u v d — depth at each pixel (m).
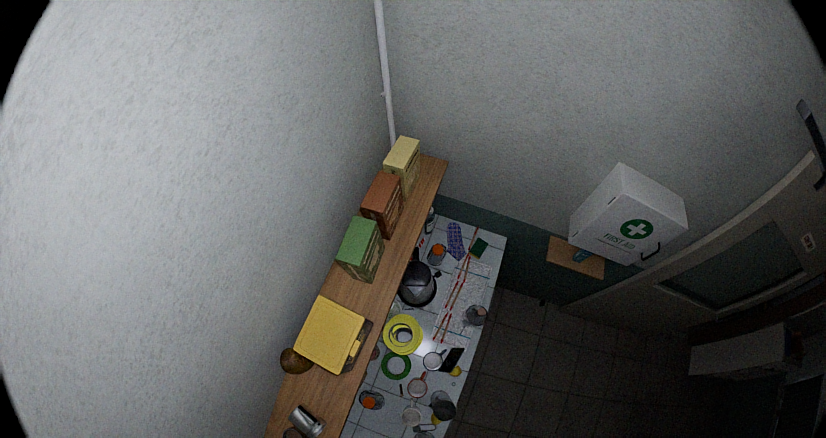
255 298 0.459
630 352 1.746
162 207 0.217
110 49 0.069
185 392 0.281
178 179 0.231
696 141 0.415
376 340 0.686
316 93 0.438
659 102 0.409
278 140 0.395
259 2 0.214
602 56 0.404
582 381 1.689
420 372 1.049
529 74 0.539
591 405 1.597
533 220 1.091
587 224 0.779
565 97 0.550
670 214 0.562
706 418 1.271
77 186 0.091
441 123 0.806
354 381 0.638
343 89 0.517
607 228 0.739
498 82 0.597
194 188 0.261
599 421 1.528
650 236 0.664
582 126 0.600
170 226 0.236
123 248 0.168
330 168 0.599
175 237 0.248
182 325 0.279
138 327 0.195
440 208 1.294
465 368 1.053
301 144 0.461
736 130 0.292
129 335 0.179
